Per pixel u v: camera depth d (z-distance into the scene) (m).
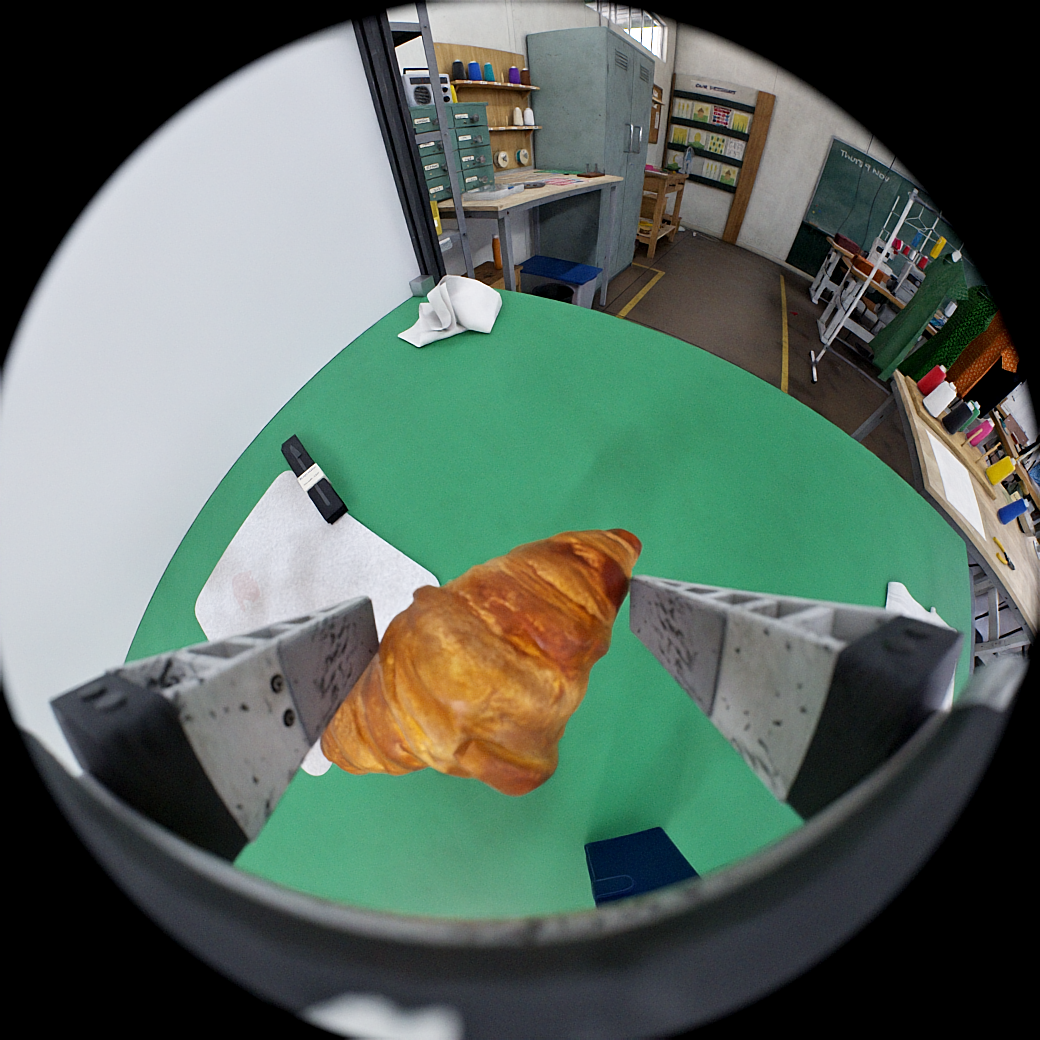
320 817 0.208
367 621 0.089
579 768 0.225
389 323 0.511
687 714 0.233
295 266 0.321
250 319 0.313
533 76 0.616
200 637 0.292
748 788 0.191
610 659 0.261
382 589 0.301
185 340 0.244
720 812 0.187
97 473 0.195
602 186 0.981
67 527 0.165
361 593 0.300
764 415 0.358
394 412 0.402
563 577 0.085
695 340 1.649
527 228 1.540
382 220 0.381
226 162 0.130
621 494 0.325
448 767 0.071
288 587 0.309
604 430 0.360
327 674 0.062
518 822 0.207
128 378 0.194
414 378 0.428
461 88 0.548
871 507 0.286
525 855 0.192
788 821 0.164
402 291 0.525
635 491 0.325
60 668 0.152
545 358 0.421
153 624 0.303
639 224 2.244
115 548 0.246
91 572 0.211
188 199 0.128
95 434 0.177
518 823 0.207
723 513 0.306
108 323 0.135
